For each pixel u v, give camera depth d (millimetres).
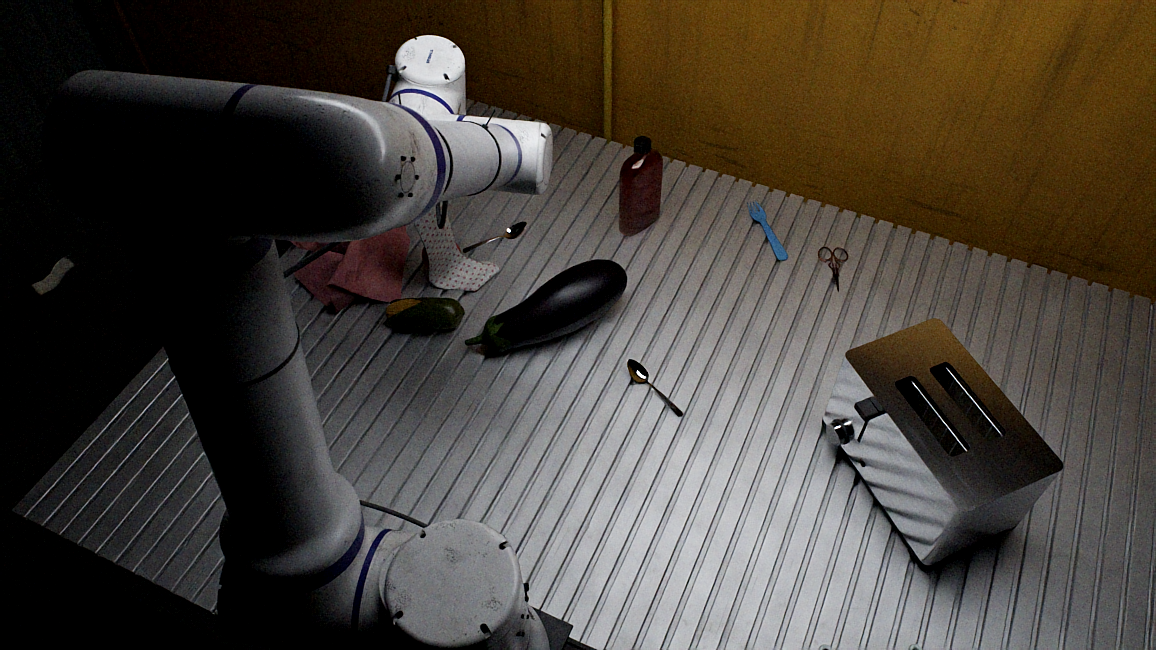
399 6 2151
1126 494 1448
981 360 1612
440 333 1663
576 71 2044
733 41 1799
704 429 1545
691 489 1462
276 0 2338
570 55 2018
